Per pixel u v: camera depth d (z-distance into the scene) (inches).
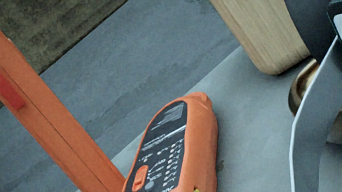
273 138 18.73
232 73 23.62
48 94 19.29
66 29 25.42
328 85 5.16
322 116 5.04
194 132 19.16
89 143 19.87
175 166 17.97
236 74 23.36
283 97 20.16
